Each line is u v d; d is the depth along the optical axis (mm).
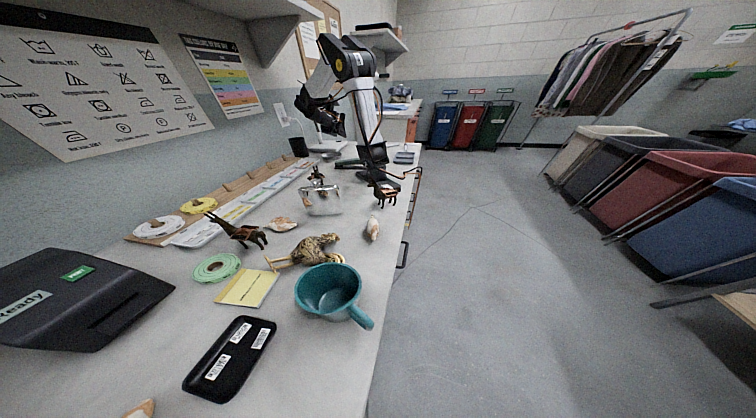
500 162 2854
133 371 241
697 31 2104
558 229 1590
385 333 985
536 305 1076
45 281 240
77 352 244
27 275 238
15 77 309
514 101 2832
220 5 507
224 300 308
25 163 332
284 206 555
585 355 878
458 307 1082
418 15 2461
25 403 220
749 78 2273
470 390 795
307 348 255
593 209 1595
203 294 328
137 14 419
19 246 341
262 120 791
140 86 442
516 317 1027
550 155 3020
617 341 919
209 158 620
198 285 343
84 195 398
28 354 261
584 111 2045
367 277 344
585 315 1022
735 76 2284
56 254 269
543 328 978
